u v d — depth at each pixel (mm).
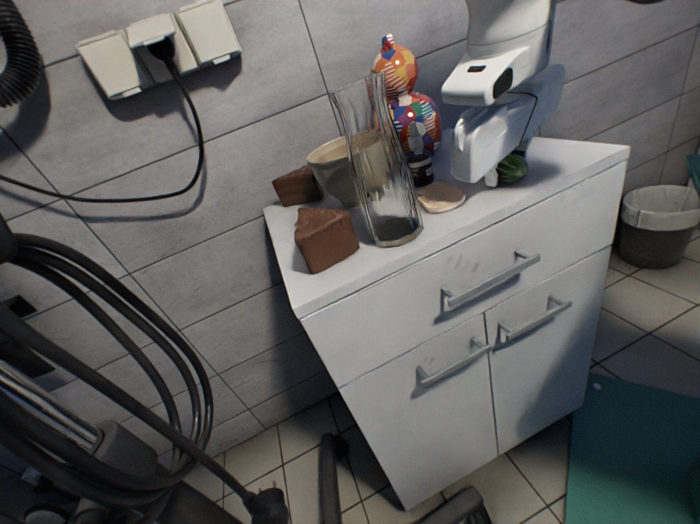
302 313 386
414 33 697
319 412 1100
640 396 824
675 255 1095
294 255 496
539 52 330
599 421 808
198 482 1030
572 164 453
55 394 797
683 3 891
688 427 742
